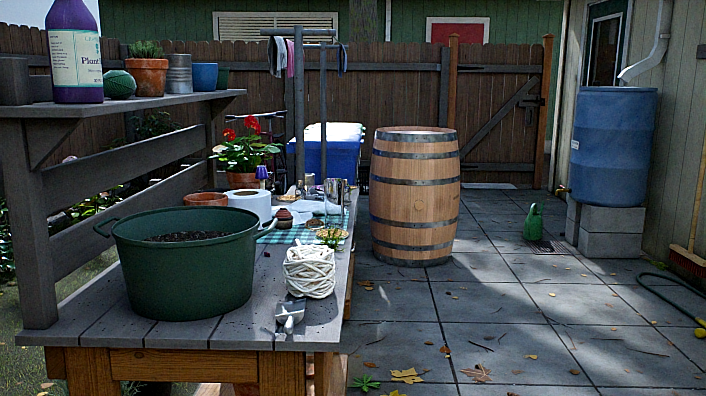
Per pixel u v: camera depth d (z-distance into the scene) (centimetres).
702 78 363.8
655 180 422.0
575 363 265.5
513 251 434.8
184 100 143.5
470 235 477.3
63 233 115.1
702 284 360.7
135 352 106.1
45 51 498.2
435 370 258.1
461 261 410.3
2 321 304.4
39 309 104.1
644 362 267.0
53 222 508.1
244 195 179.7
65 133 97.5
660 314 321.5
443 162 382.1
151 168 160.0
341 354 233.7
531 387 244.7
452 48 641.4
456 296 345.1
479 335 293.3
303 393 107.3
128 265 107.9
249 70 656.9
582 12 573.8
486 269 393.7
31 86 104.2
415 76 653.3
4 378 247.8
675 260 379.2
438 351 275.9
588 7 556.4
